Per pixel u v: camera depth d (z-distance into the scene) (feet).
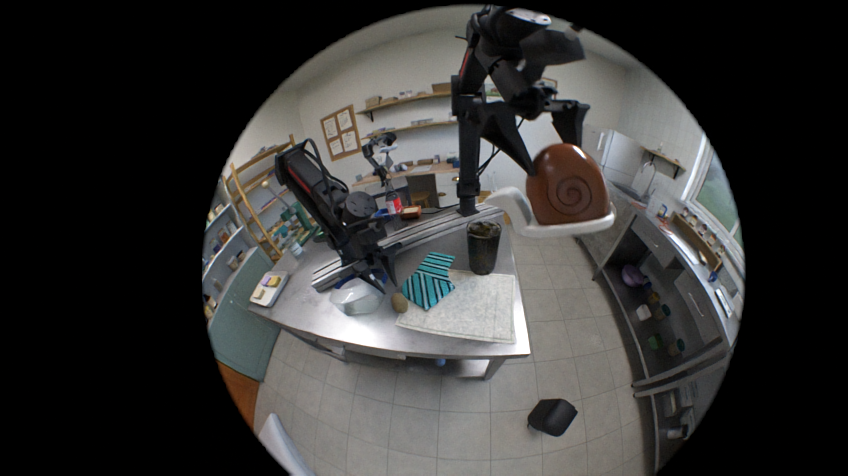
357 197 0.869
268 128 1.840
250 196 2.345
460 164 1.468
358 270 0.975
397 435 2.381
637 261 4.553
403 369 2.802
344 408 2.570
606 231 4.405
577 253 6.052
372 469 1.704
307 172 0.774
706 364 1.294
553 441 2.254
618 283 4.100
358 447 2.004
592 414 2.494
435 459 2.102
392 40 1.807
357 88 3.155
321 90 2.585
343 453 1.788
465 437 2.463
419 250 1.774
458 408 2.884
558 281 5.120
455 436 2.474
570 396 2.882
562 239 6.647
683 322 2.499
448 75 3.406
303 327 1.102
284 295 1.331
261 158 2.107
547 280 5.156
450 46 2.426
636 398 2.435
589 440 2.089
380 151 3.983
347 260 1.436
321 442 1.788
